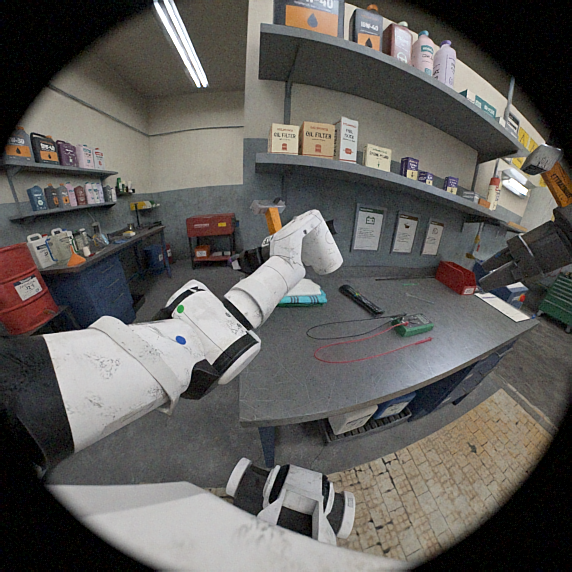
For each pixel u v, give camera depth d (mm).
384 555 348
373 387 366
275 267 291
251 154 618
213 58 1438
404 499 533
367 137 624
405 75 338
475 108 369
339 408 327
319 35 268
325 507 294
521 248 141
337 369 422
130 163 2092
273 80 478
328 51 310
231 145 2795
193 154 2747
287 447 858
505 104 512
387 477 650
